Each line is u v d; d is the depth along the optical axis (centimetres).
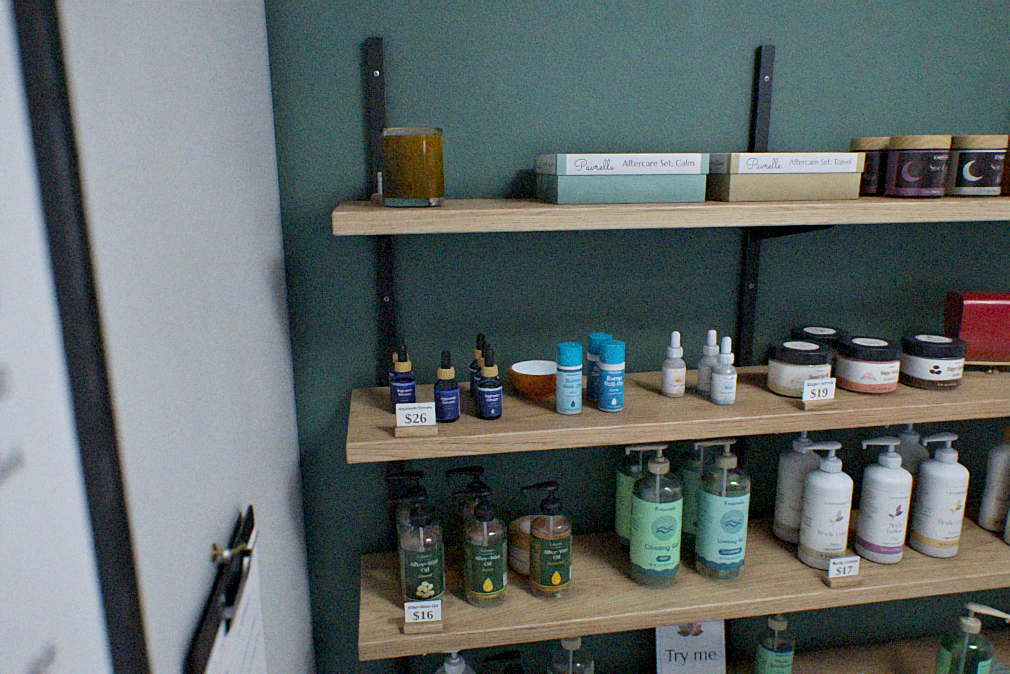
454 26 107.3
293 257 111.1
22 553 26.8
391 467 119.8
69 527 30.8
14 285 27.2
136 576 35.2
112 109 41.1
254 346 82.2
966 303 115.2
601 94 113.2
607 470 128.4
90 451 31.9
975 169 104.8
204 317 60.0
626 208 91.6
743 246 123.0
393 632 101.8
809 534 116.4
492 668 133.8
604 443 98.6
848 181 103.6
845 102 120.1
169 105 52.6
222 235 68.2
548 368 114.7
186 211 55.9
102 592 33.5
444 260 115.0
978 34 121.3
